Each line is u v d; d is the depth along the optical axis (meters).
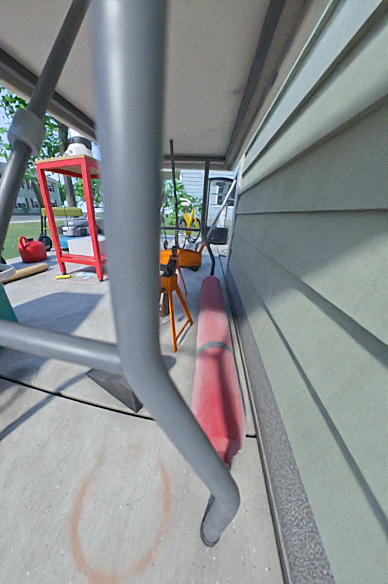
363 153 0.167
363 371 0.150
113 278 0.065
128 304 0.068
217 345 0.440
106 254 0.062
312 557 0.156
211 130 0.510
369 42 0.159
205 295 0.737
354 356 0.163
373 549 0.111
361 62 0.169
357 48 0.177
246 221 0.752
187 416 0.102
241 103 0.354
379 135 0.150
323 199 0.227
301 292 0.280
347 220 0.192
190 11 0.188
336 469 0.158
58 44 0.135
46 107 0.136
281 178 0.396
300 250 0.287
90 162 0.794
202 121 0.460
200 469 0.112
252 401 0.410
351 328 0.173
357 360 0.158
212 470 0.115
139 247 0.060
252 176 0.681
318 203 0.237
